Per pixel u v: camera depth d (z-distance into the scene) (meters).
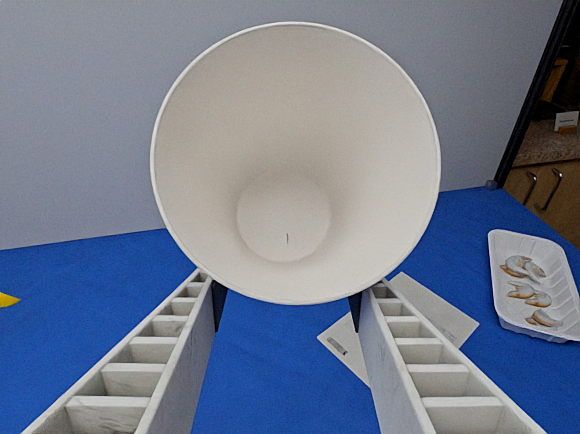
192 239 0.104
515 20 0.653
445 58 0.665
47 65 0.522
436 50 0.652
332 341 0.540
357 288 0.093
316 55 0.113
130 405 0.071
